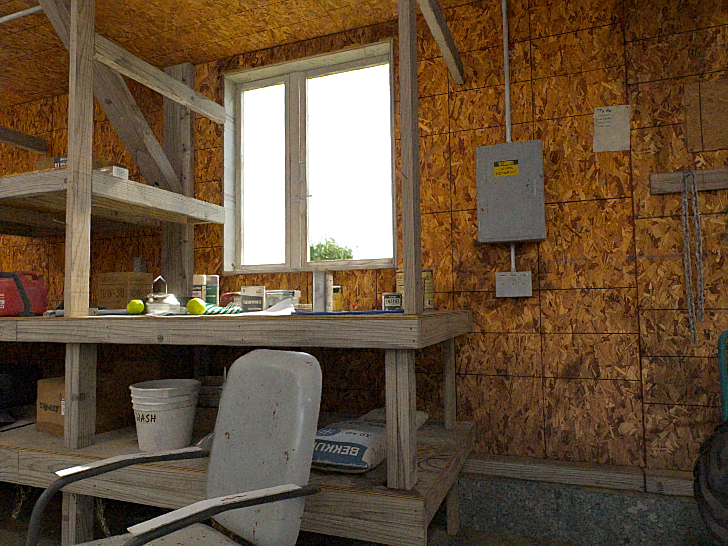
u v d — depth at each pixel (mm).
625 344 2270
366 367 2704
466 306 2532
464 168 2574
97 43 2248
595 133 2359
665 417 2199
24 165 3752
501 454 2434
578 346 2338
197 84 3215
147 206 2515
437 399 2559
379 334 1585
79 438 2094
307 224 3012
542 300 2406
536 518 2253
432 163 2636
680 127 2239
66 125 3618
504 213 2378
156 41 2944
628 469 2202
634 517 2118
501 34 2544
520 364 2425
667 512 2077
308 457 1325
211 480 1545
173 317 1873
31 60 3148
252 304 2306
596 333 2314
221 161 3116
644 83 2300
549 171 2426
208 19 2726
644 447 2231
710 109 2191
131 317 1948
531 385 2402
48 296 3589
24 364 3308
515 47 2516
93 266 3450
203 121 3182
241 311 2279
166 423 2028
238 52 3085
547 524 2236
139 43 2964
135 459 1459
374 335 1590
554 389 2365
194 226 3162
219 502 1104
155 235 3271
